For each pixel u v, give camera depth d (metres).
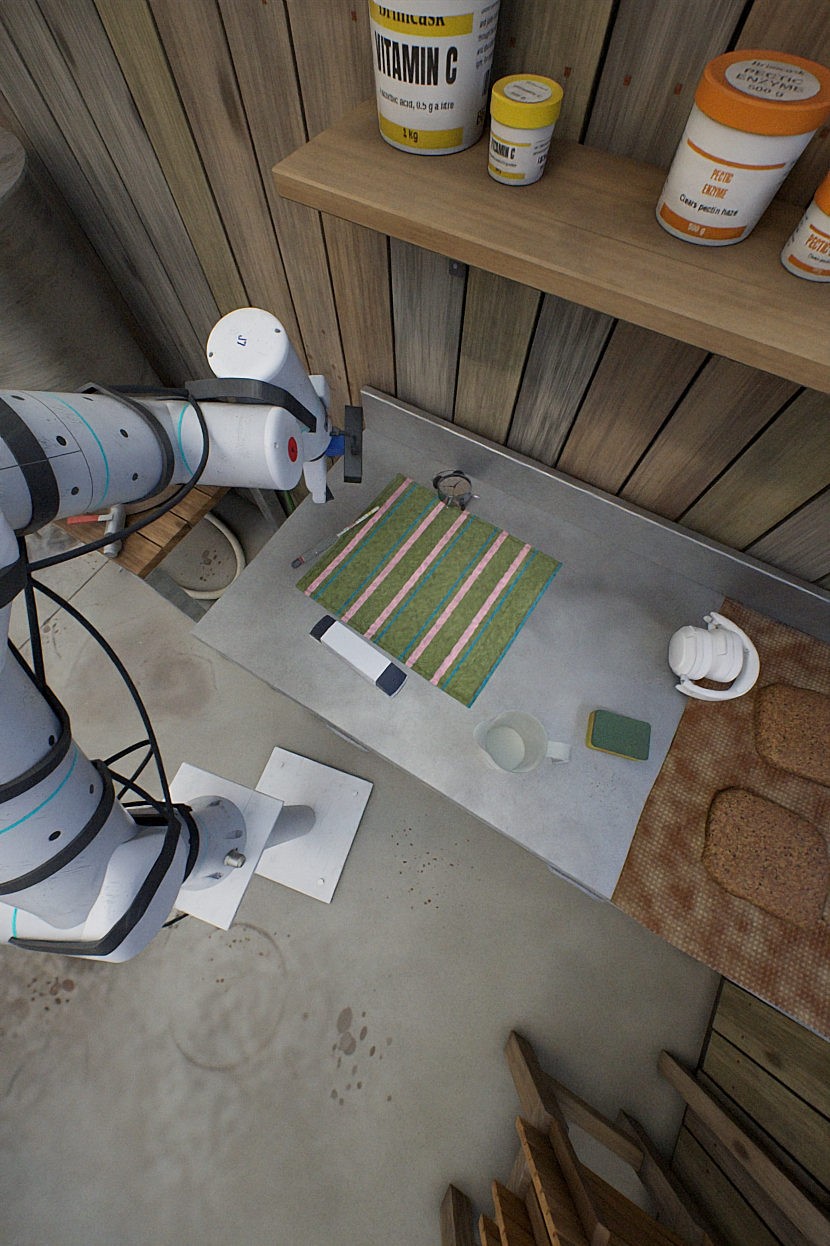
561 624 0.826
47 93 0.773
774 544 0.740
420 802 1.492
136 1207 1.120
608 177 0.441
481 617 0.826
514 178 0.426
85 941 0.391
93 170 0.860
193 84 0.632
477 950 1.333
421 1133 1.176
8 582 0.247
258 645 0.807
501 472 0.898
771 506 0.690
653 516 0.801
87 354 0.959
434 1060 1.234
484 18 0.383
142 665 1.672
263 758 1.544
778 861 0.656
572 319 0.621
